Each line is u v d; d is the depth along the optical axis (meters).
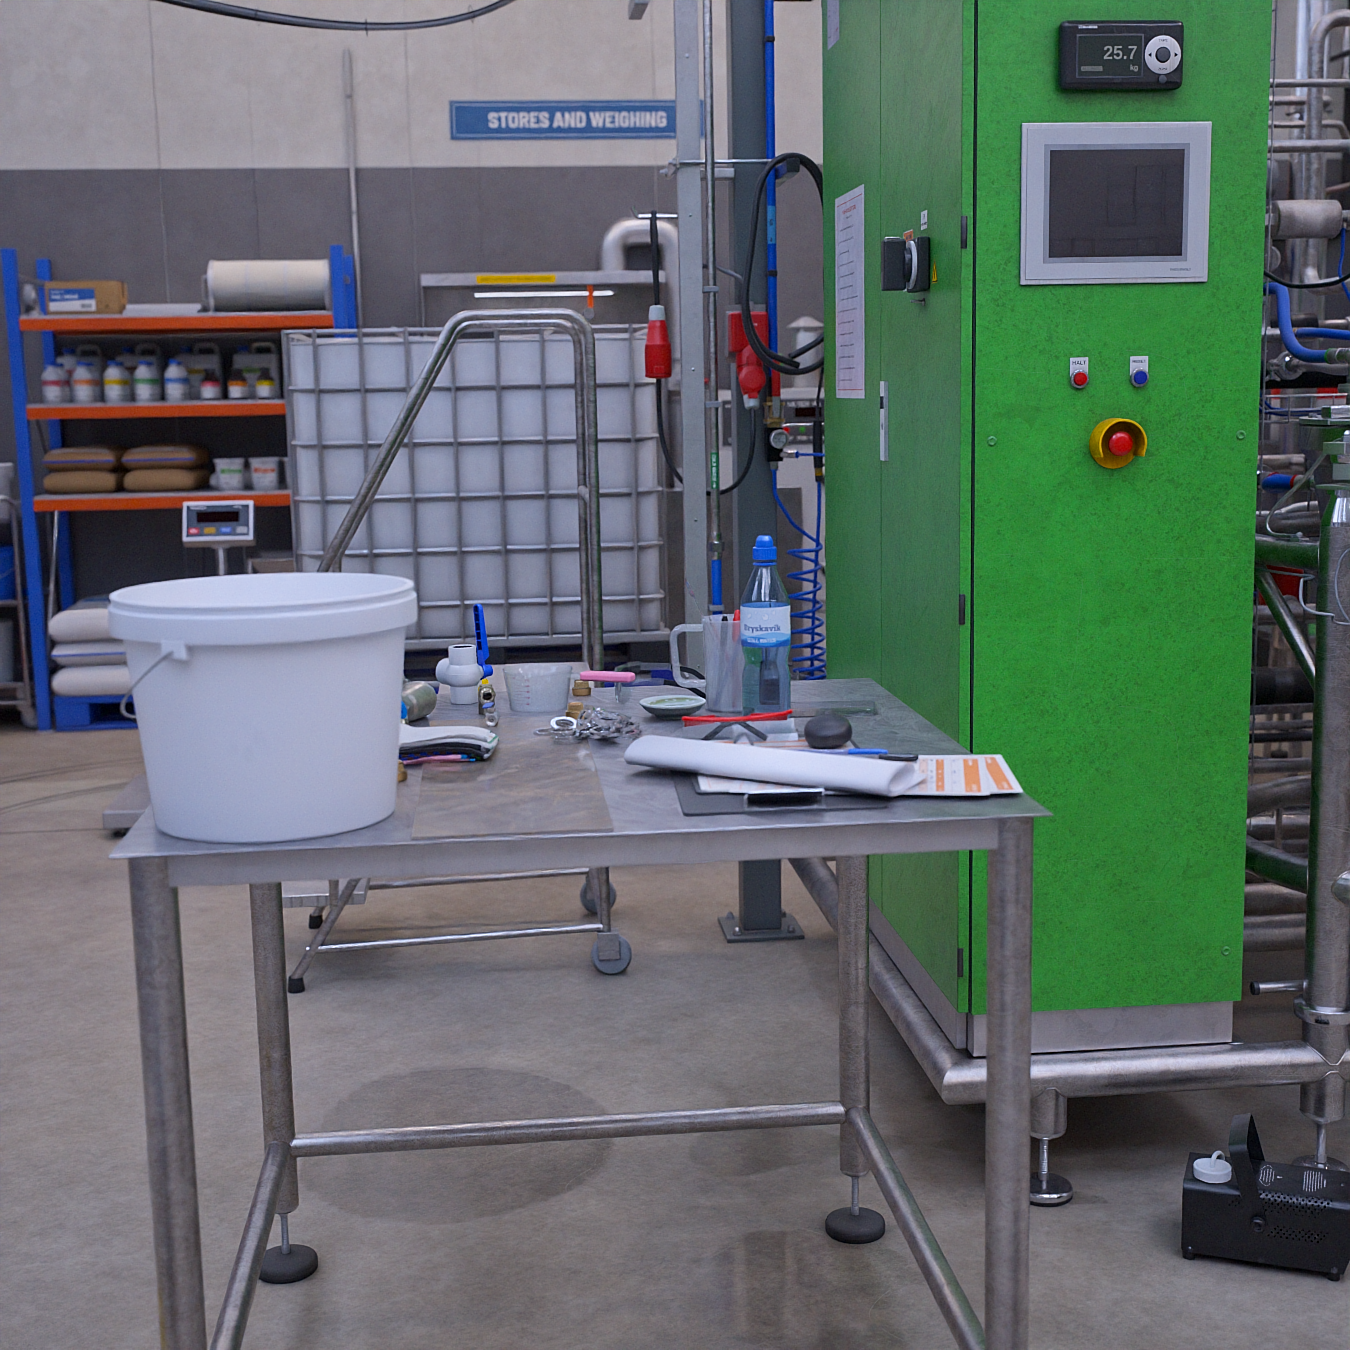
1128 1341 2.676
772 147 4.332
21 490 7.563
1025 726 3.026
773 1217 3.095
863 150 3.598
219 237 8.125
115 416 7.559
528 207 8.244
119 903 5.099
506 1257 2.972
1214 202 2.923
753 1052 3.861
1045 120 2.875
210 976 4.441
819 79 8.291
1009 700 3.017
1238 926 3.122
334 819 1.956
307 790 1.931
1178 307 2.944
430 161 8.169
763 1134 3.438
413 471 5.715
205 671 1.886
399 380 5.695
